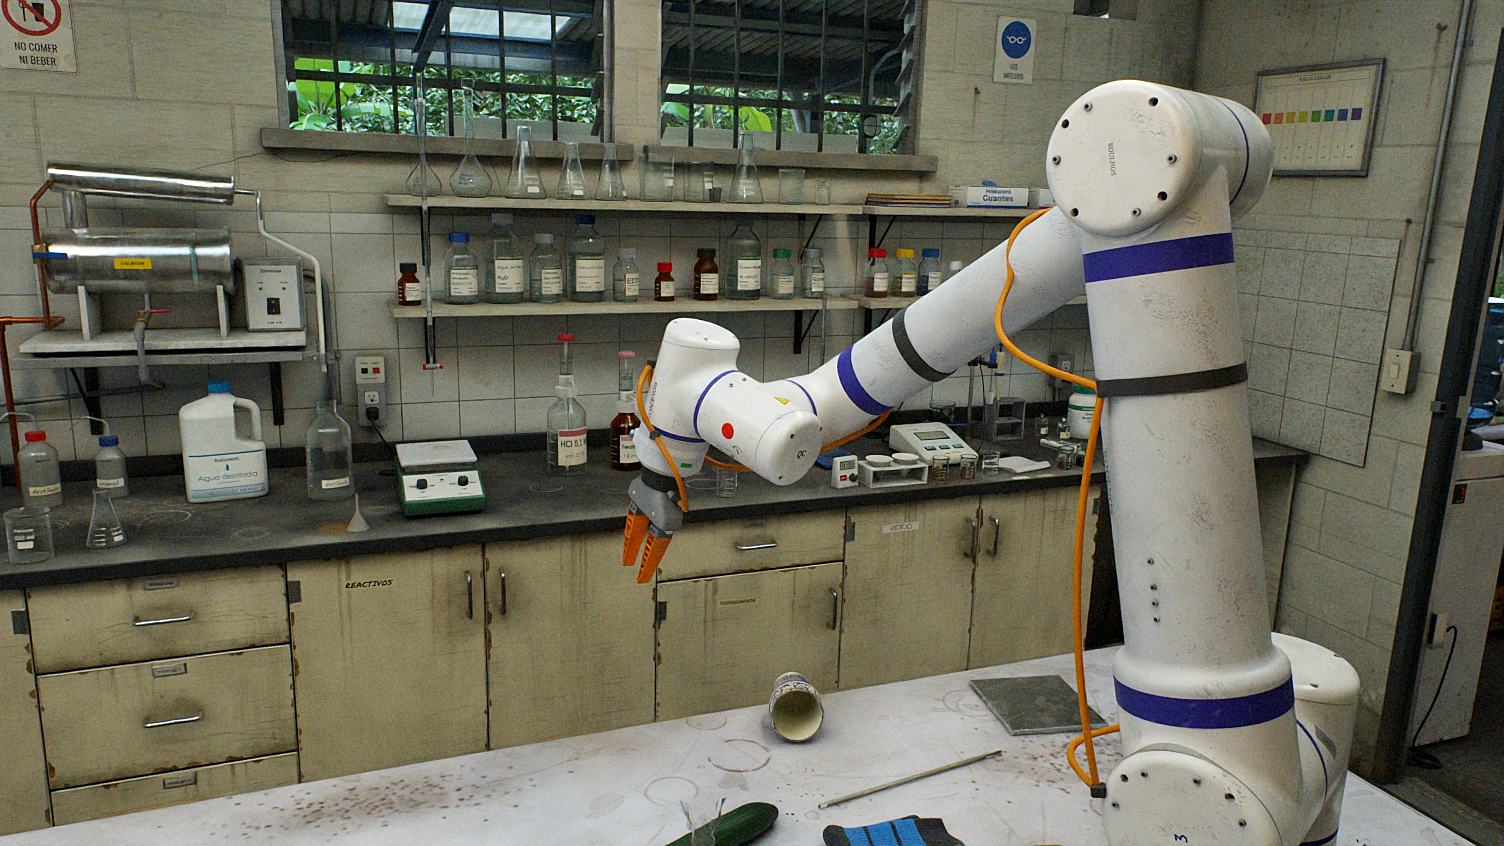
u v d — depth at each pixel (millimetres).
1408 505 3000
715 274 3001
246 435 2565
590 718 2573
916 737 1526
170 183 2429
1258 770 962
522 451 3018
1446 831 1346
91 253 2371
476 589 2398
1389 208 3002
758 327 3226
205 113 2577
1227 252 953
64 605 2097
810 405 1370
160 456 2678
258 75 2601
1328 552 3247
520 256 2798
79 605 2106
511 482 2715
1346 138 3101
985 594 2942
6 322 2446
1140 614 1001
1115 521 1018
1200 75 3604
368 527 2346
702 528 2575
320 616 2283
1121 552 1014
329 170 2702
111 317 2561
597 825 1299
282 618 2254
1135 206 927
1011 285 1192
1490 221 2791
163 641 2177
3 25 2398
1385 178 3009
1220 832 953
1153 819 992
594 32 5643
